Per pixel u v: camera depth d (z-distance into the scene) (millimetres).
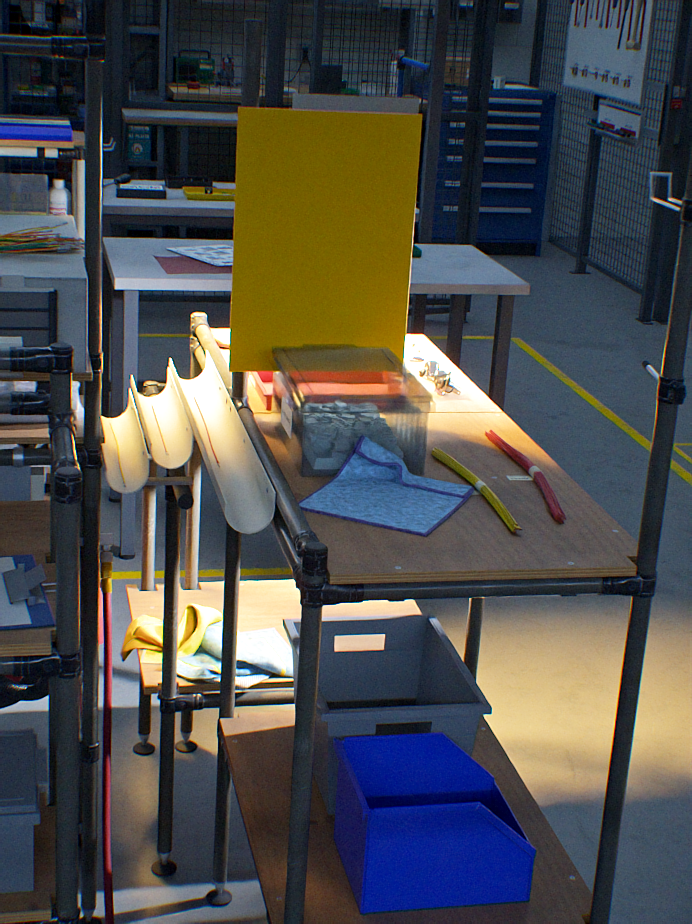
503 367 4510
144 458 2556
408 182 2497
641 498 5249
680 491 5345
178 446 2588
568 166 10056
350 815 2280
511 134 9164
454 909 2246
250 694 2893
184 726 3409
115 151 7026
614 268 8514
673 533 4941
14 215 2678
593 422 6090
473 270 4548
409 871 2214
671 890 3024
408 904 2233
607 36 8371
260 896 2922
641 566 2044
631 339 7493
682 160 7612
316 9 6723
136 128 8995
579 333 7550
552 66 9813
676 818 3281
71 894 1942
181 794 3253
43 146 4321
